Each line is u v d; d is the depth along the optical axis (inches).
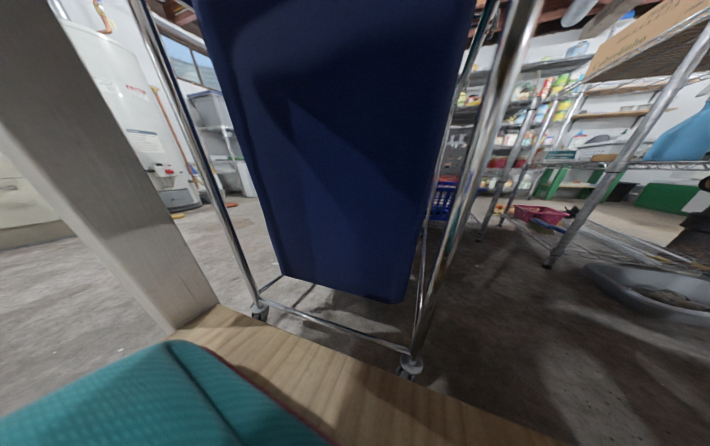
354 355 15.13
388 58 6.69
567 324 18.22
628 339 16.67
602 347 15.92
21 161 5.50
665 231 44.72
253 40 8.15
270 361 7.93
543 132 36.67
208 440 3.99
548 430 10.89
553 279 25.46
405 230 10.16
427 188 8.87
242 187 86.45
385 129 7.97
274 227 13.93
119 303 20.63
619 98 73.20
